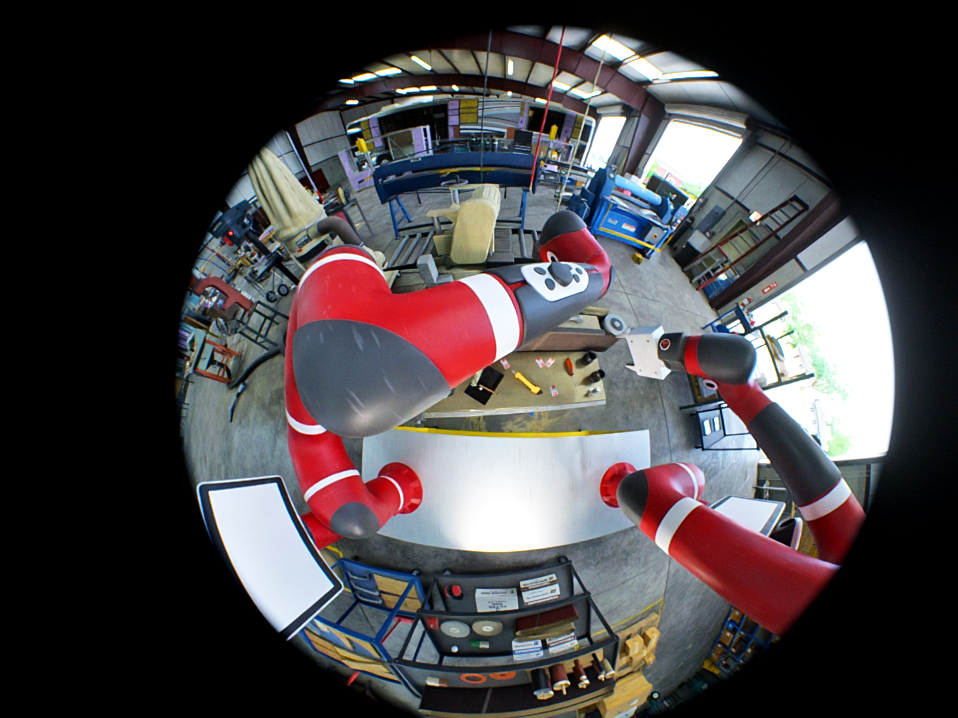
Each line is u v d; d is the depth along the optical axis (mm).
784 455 96
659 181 2134
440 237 632
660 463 1478
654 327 328
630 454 645
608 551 1124
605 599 914
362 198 2389
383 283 112
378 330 72
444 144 3335
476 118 2425
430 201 2357
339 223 533
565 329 570
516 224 2290
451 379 118
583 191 1921
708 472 1555
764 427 145
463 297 107
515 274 132
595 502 563
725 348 175
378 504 261
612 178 1475
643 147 2490
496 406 587
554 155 2698
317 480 144
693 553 108
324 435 186
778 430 118
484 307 116
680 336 244
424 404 108
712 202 1852
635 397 1646
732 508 186
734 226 1677
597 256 252
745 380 160
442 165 1117
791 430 97
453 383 124
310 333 50
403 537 394
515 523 498
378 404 78
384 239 1792
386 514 278
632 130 2393
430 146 2424
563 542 495
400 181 1140
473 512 486
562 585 873
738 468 1696
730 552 70
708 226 2267
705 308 2804
